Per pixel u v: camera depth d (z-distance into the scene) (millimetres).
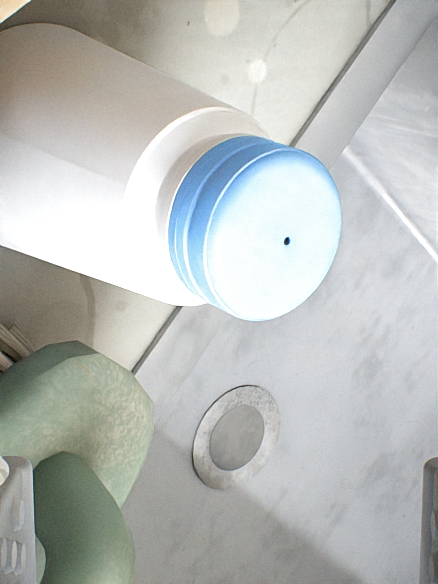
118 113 297
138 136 288
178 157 286
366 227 747
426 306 799
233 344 710
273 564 782
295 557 792
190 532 732
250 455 742
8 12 283
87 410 340
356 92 427
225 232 270
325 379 763
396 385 803
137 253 290
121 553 314
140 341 405
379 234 755
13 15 347
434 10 438
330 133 425
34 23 348
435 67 571
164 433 698
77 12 358
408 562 863
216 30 389
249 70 400
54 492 326
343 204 730
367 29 425
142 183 285
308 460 774
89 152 296
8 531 115
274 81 408
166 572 729
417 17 434
